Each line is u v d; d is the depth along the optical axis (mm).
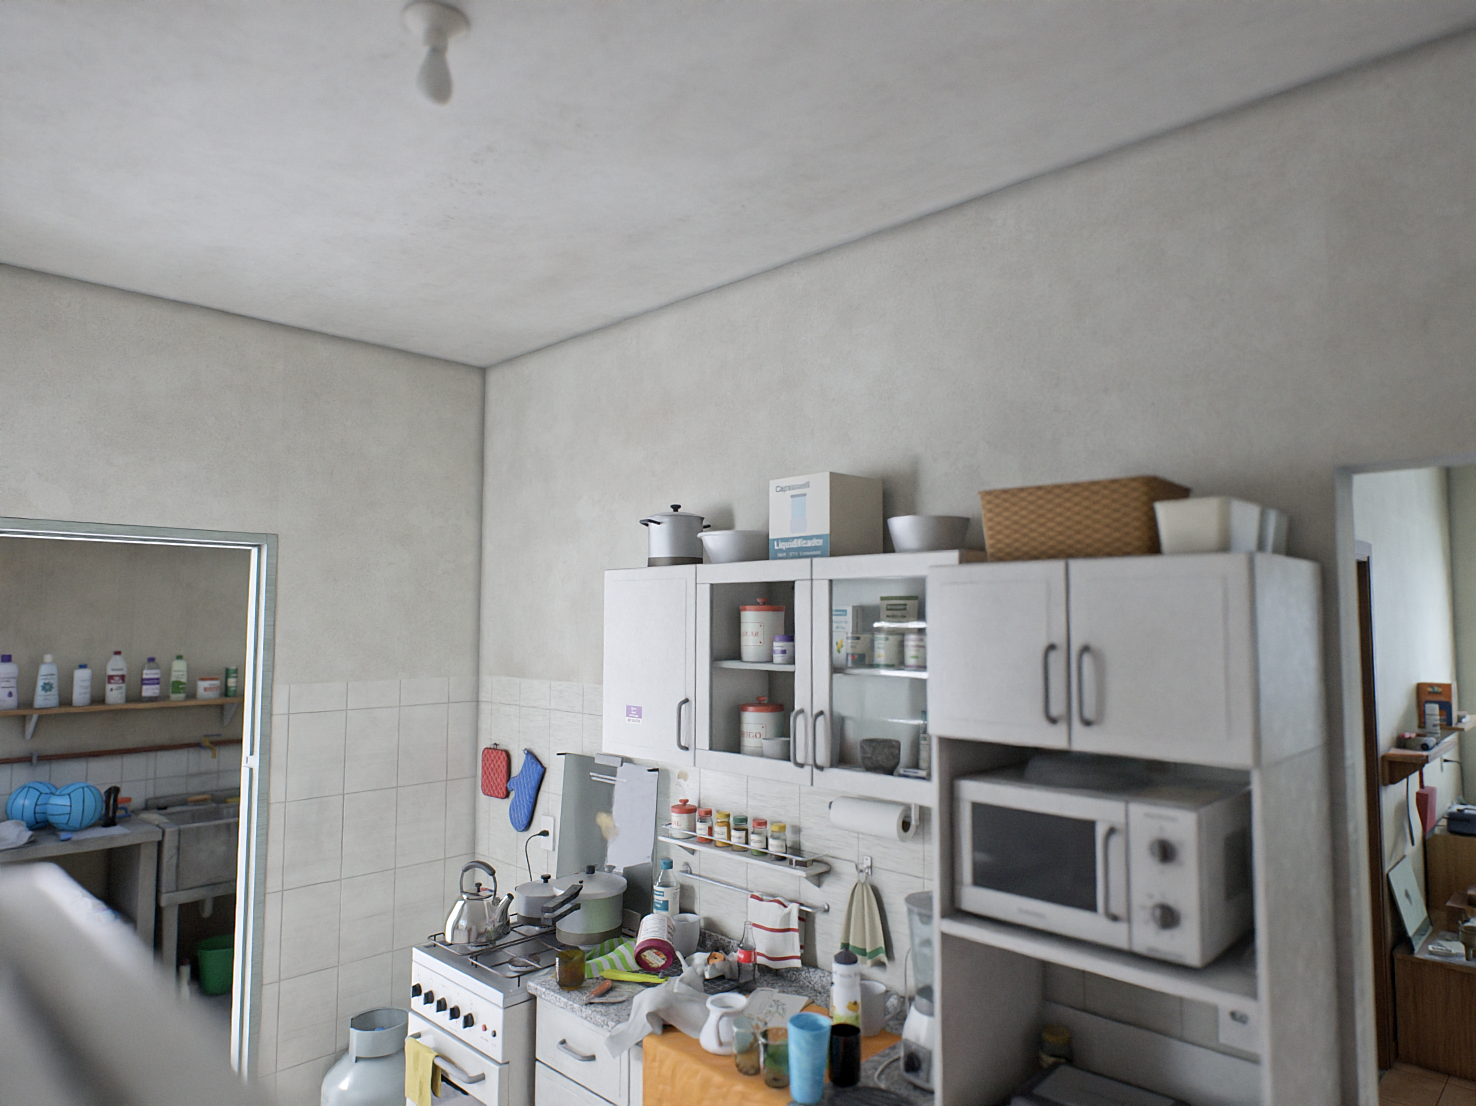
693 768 2875
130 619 4836
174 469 3017
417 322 3255
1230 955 1590
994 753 1953
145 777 4846
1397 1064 3910
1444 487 5729
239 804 5045
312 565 3317
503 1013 2488
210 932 5037
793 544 2335
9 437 2714
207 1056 356
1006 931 1708
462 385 3774
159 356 3000
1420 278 1651
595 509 3287
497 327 3309
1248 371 1838
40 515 2759
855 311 2526
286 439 3272
